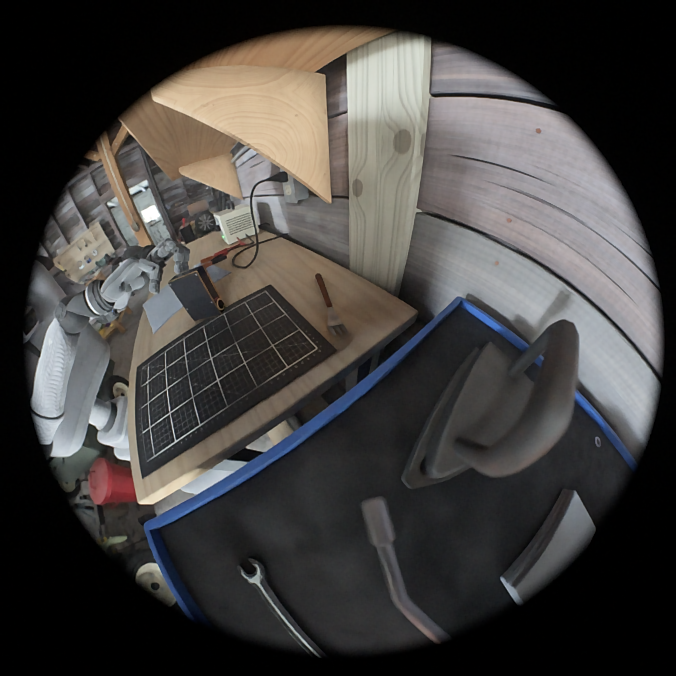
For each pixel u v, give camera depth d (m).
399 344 0.459
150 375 0.222
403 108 0.110
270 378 0.226
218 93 0.076
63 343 0.086
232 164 0.598
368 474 0.111
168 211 2.343
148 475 0.124
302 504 0.097
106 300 0.146
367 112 0.139
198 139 0.255
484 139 0.093
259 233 0.661
